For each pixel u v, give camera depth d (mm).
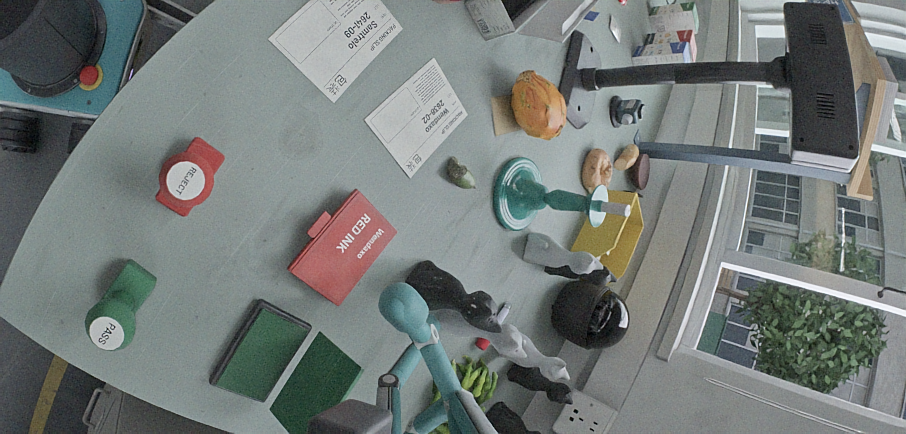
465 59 336
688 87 859
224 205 220
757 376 442
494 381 460
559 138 482
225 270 228
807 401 322
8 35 135
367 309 321
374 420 88
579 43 450
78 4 235
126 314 141
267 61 216
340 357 259
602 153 533
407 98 301
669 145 658
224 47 194
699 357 533
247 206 231
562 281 577
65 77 300
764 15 888
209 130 202
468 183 349
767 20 894
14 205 456
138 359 190
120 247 175
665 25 660
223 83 200
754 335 2624
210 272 221
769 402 367
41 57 212
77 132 377
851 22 261
